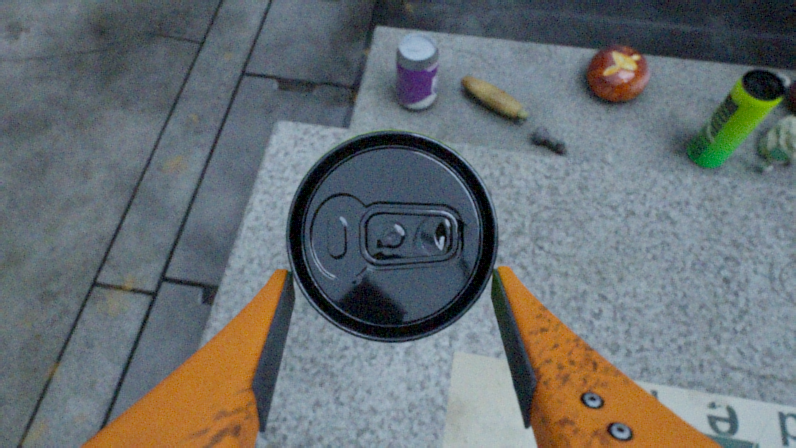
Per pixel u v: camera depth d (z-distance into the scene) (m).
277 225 0.474
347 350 0.423
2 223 1.307
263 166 0.504
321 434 0.395
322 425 0.398
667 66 0.930
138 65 1.533
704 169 0.834
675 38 1.541
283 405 0.405
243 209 1.312
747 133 0.757
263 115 1.443
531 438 0.391
